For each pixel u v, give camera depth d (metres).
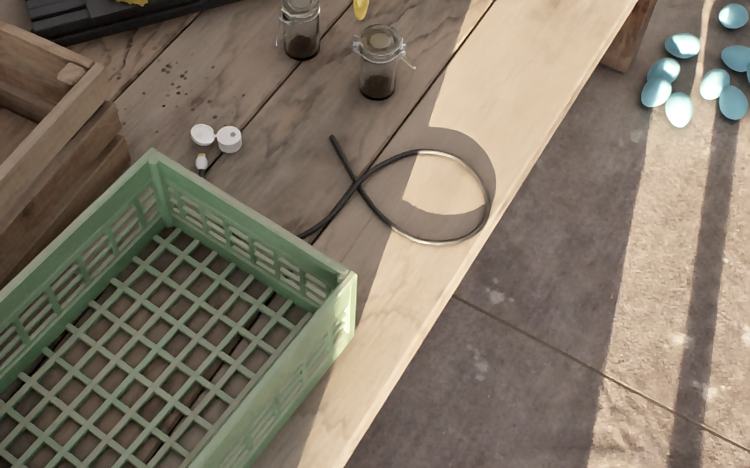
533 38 1.282
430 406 1.822
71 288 1.004
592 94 2.256
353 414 0.987
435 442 1.783
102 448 0.953
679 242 2.035
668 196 2.100
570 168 2.137
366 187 1.143
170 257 1.085
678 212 2.078
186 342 1.027
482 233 1.113
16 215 0.985
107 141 1.085
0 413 0.970
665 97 2.207
